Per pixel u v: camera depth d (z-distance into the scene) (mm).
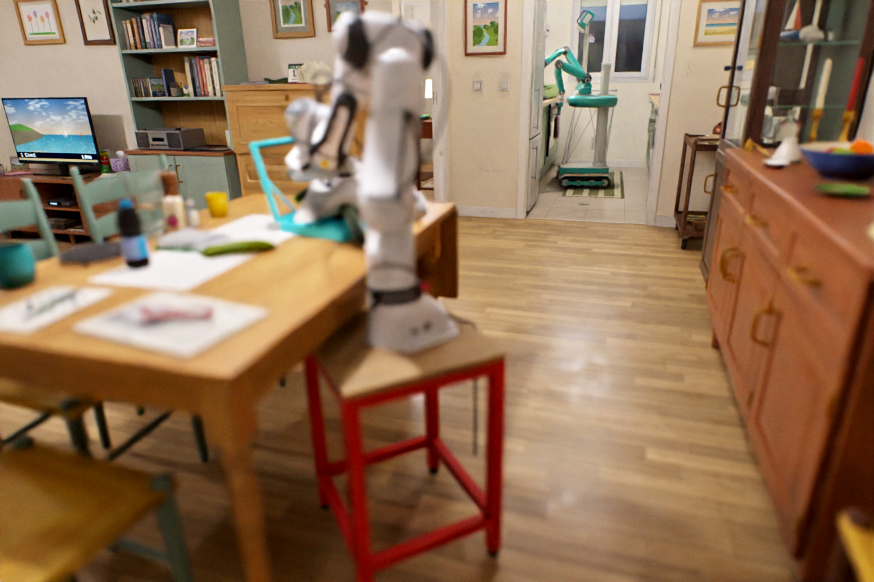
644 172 7025
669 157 4371
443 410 2116
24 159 4407
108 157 4420
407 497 1682
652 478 1741
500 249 4049
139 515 1029
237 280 1288
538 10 4483
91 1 3993
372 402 1149
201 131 3946
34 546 950
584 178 6026
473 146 4801
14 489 1083
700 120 4219
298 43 3655
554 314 2939
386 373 1188
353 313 1403
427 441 1727
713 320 2275
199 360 924
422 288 1303
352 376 1179
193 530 1575
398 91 1107
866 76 2162
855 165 1531
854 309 992
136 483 1090
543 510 1622
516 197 4842
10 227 1593
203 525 1592
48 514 1019
